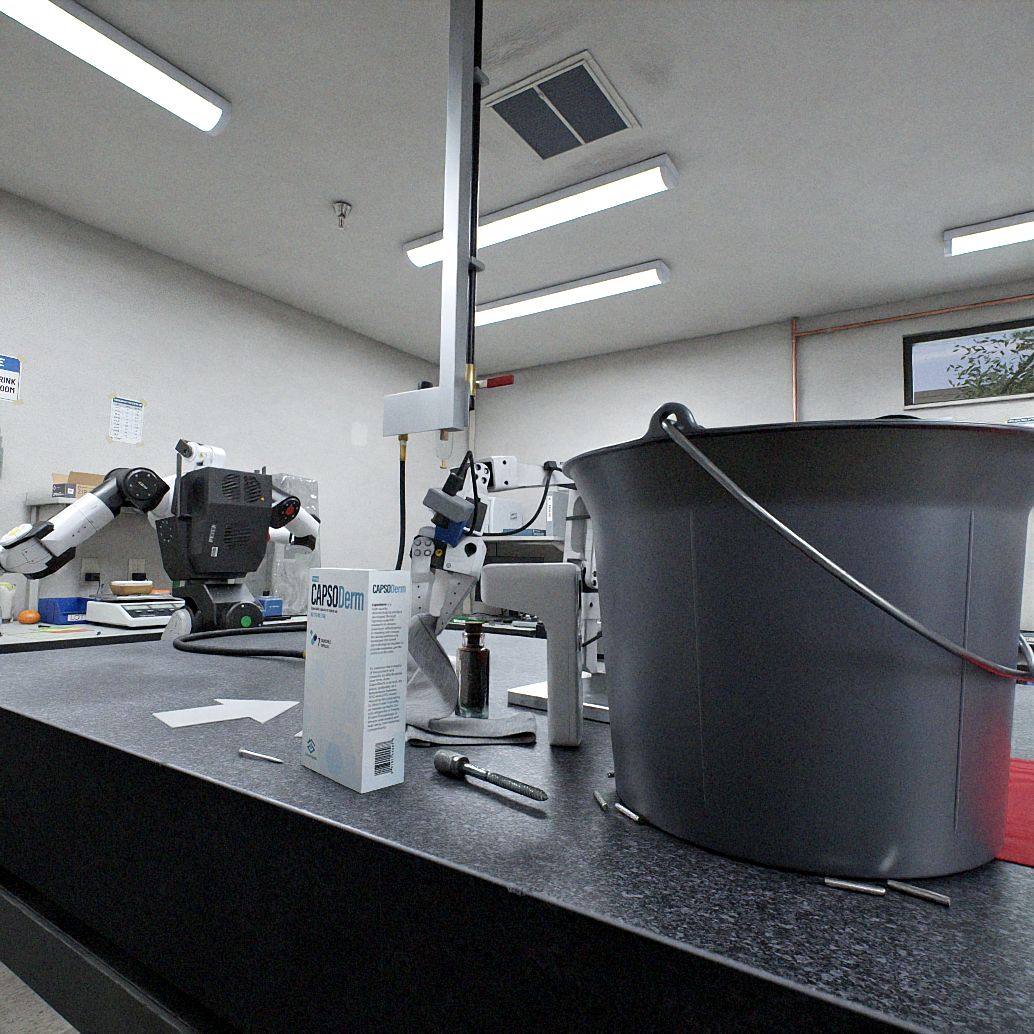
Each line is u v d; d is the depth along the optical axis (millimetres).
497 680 875
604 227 2733
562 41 1765
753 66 1839
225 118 2016
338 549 3898
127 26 1744
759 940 277
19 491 2567
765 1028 253
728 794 353
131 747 537
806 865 336
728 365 3906
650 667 389
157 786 501
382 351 4242
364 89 1960
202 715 645
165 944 480
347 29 1739
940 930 288
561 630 565
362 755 443
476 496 580
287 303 3618
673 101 1984
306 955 397
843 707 330
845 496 327
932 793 331
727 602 351
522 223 2579
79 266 2764
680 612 370
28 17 1624
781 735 339
